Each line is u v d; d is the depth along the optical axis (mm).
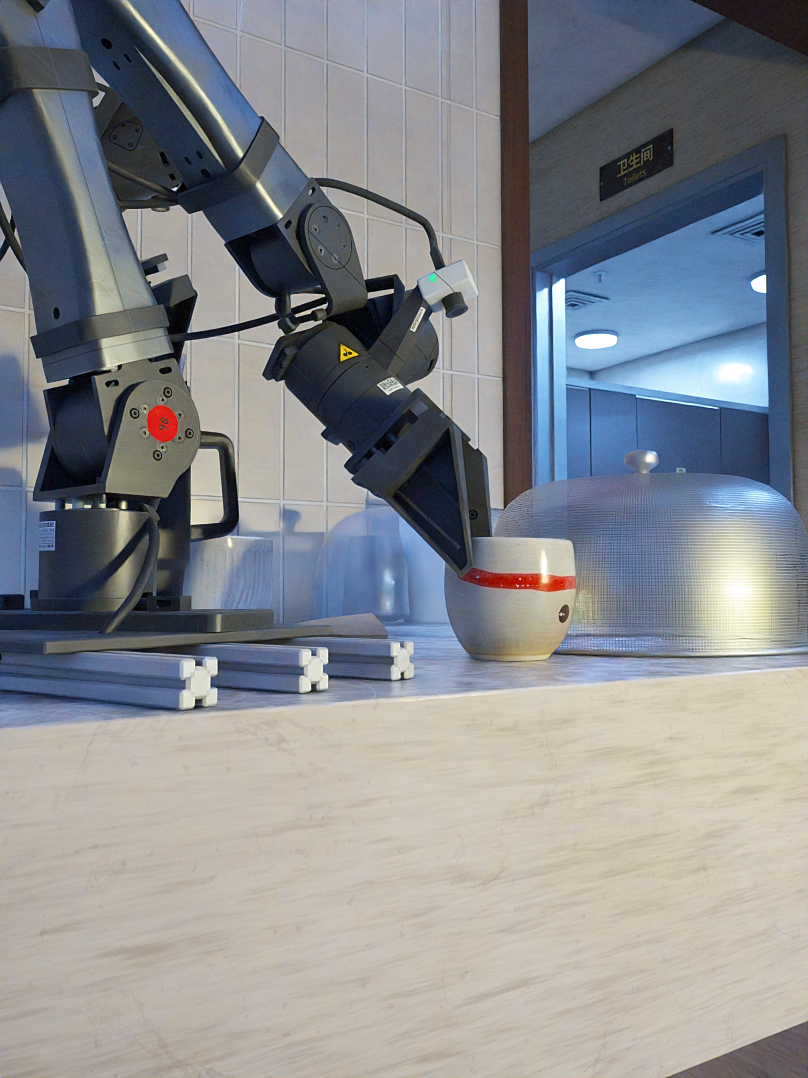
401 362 673
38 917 329
